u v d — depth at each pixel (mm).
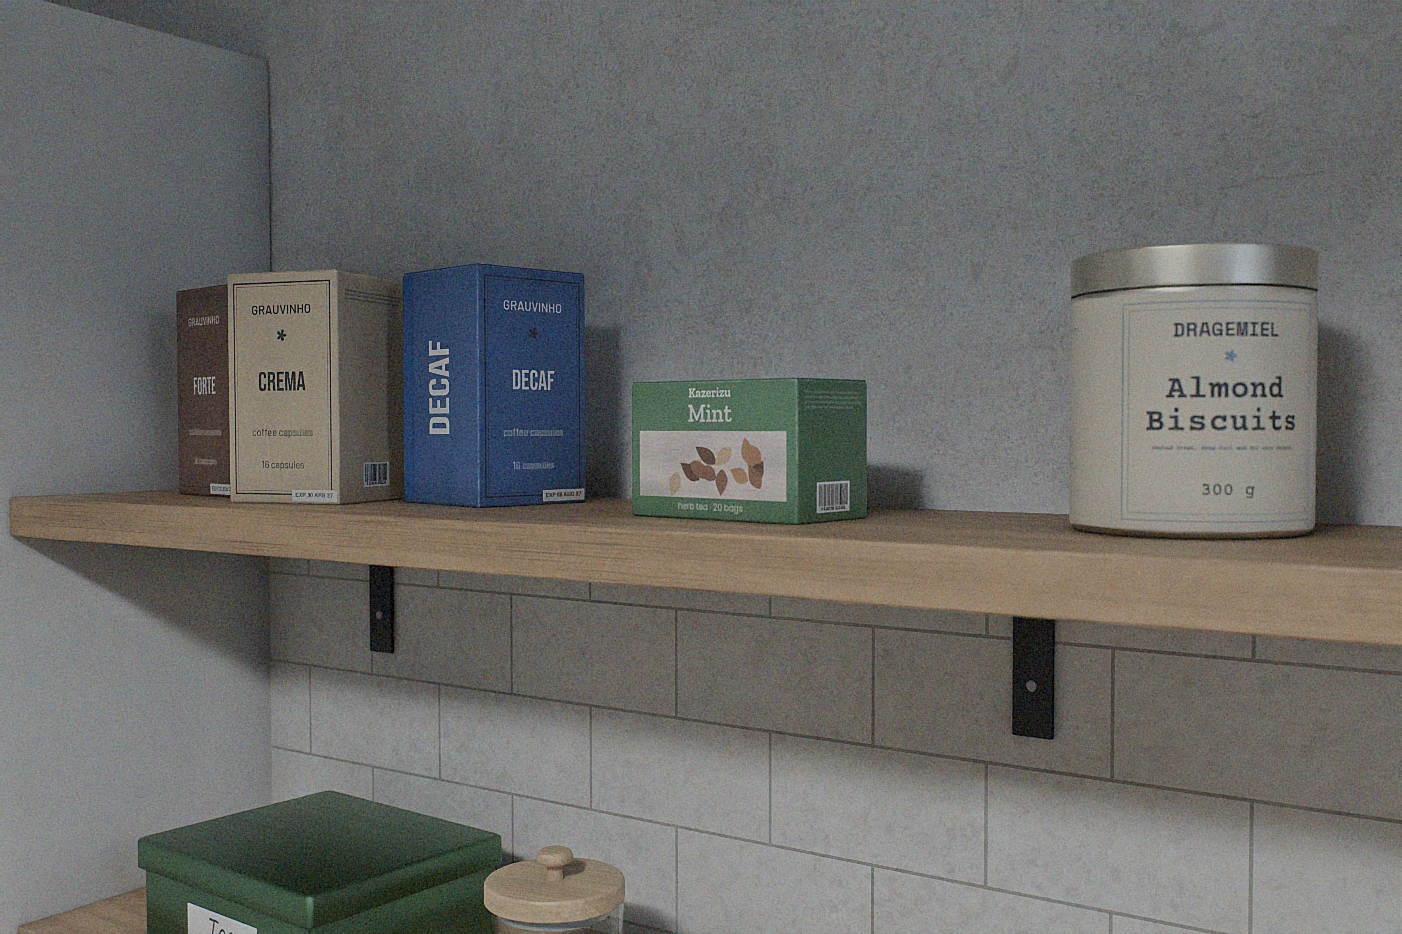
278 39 1158
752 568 632
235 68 1135
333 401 873
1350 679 702
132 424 1063
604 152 969
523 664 1015
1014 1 799
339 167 1121
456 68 1045
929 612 831
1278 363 601
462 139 1044
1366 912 701
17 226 984
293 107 1150
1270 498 602
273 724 1175
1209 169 741
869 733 857
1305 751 715
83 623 1032
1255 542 591
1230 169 735
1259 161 727
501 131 1022
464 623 1047
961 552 575
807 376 883
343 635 1123
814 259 878
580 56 978
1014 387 806
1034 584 557
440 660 1062
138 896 1052
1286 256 601
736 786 913
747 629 904
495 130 1025
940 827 832
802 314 884
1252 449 599
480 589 1036
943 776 829
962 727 822
